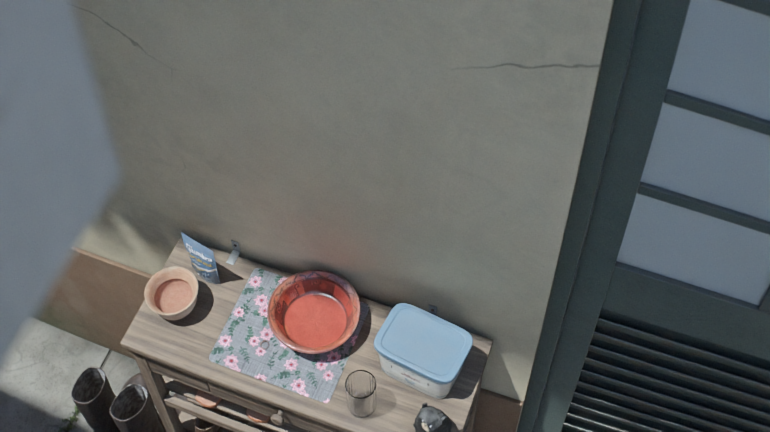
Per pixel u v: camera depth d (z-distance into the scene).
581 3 1.392
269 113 1.859
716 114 1.516
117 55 1.892
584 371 2.225
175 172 2.137
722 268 1.804
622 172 1.695
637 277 1.899
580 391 2.341
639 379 2.200
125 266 2.572
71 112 0.290
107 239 2.504
